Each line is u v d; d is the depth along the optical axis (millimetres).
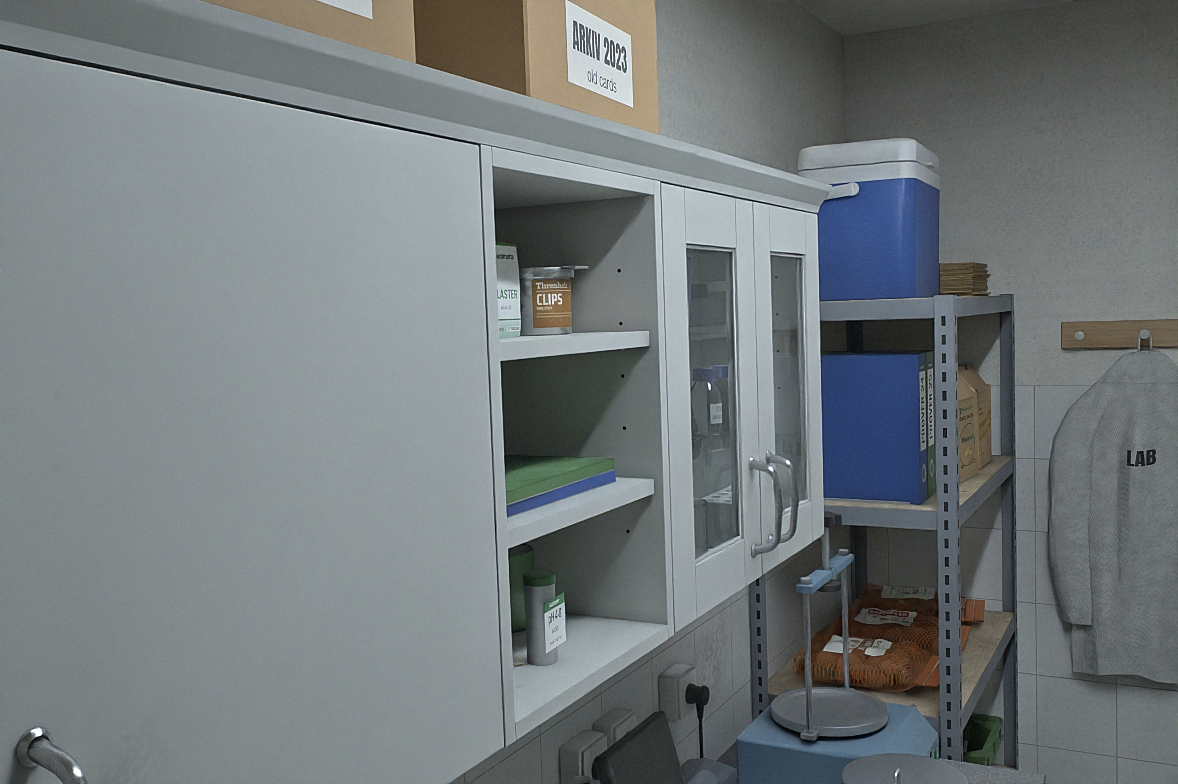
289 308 784
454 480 960
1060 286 2956
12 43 599
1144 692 2935
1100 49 2867
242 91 744
